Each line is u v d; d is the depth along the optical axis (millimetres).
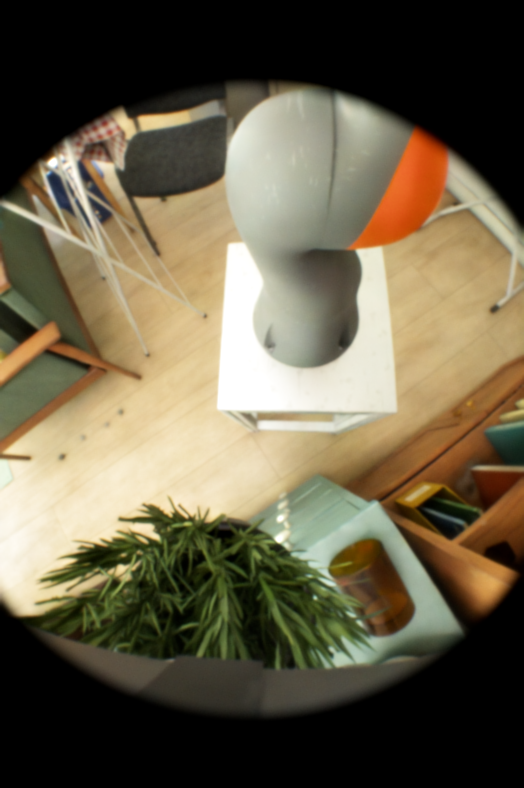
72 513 1283
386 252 1354
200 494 1232
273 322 527
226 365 633
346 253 416
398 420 1194
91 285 1526
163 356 1382
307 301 422
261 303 546
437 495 679
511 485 571
